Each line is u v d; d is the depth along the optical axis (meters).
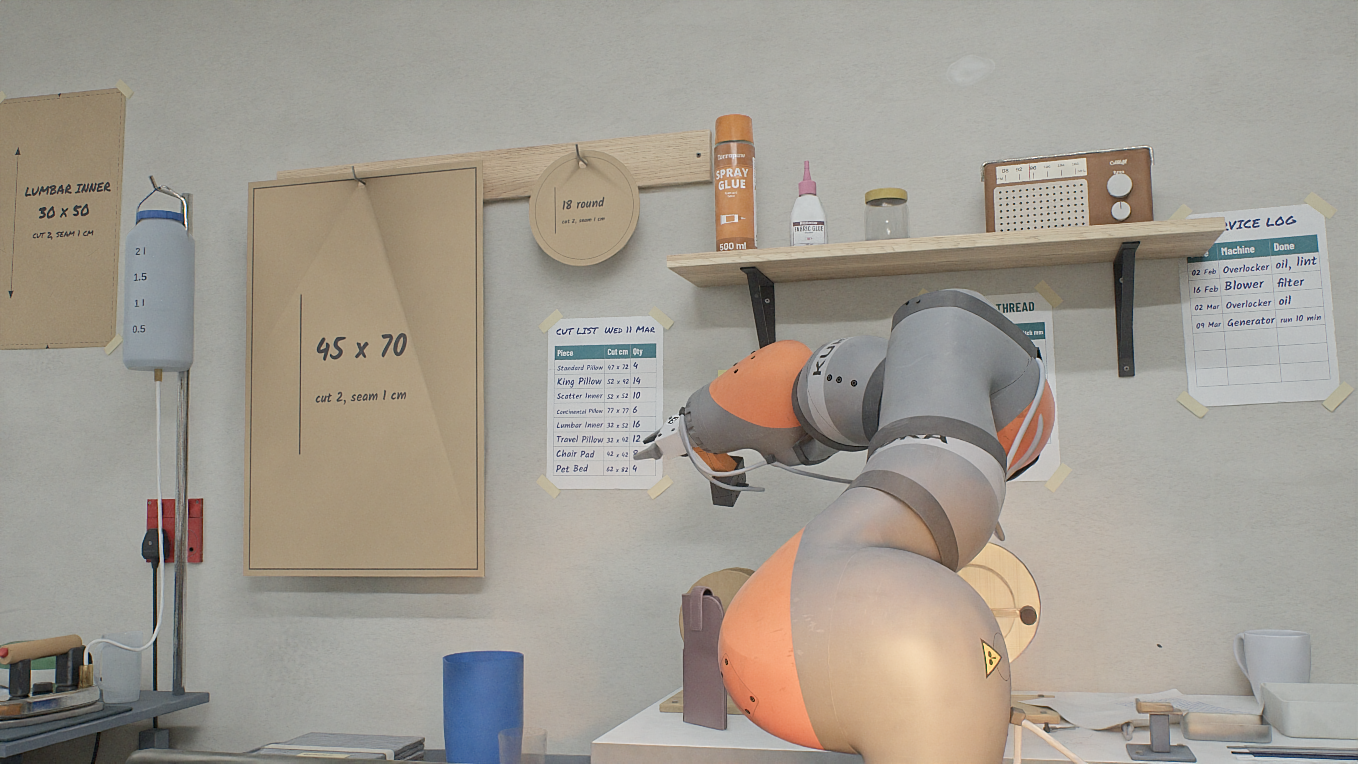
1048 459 1.893
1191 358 1.850
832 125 2.026
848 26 2.032
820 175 2.025
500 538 2.125
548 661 2.085
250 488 2.185
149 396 2.338
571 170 2.069
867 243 1.794
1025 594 1.723
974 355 1.226
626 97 2.127
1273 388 1.816
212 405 2.300
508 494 2.128
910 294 1.971
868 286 1.990
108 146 2.407
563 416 2.110
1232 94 1.865
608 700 2.051
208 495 2.287
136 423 2.341
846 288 1.999
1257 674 1.680
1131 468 1.862
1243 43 1.866
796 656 0.961
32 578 2.377
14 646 1.863
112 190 2.396
